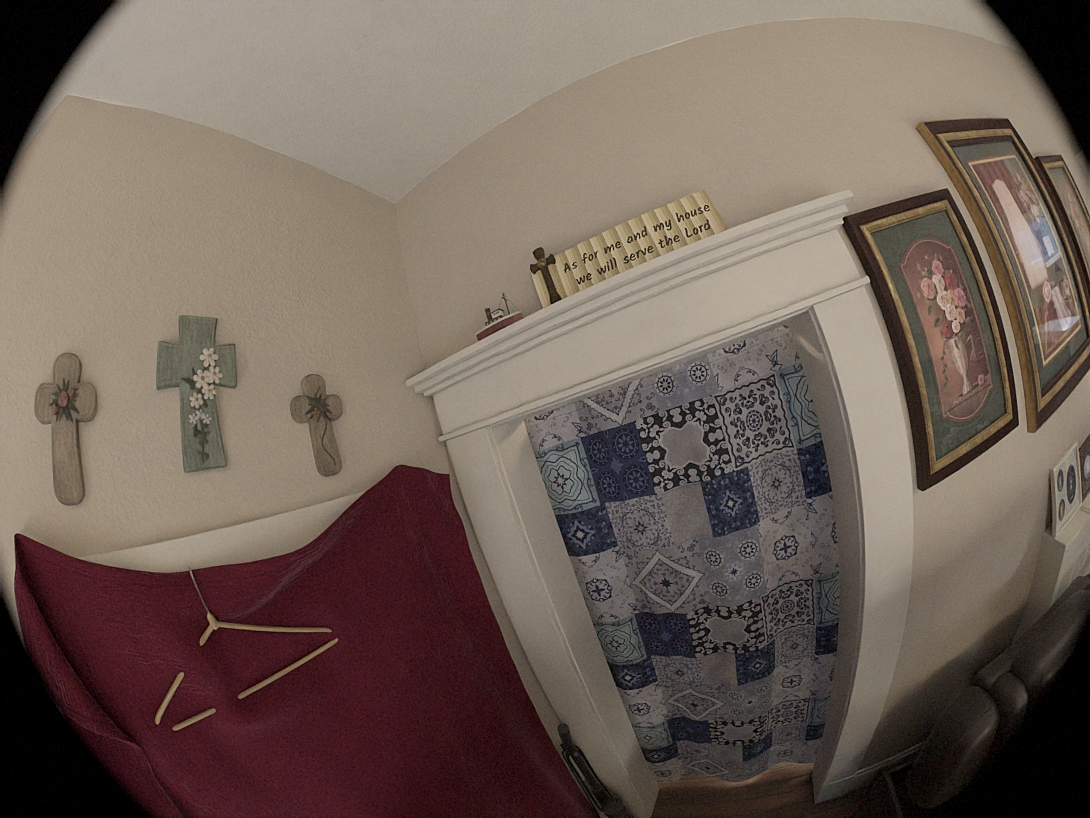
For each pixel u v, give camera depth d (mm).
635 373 665
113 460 172
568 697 721
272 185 529
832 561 629
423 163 854
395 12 333
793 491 716
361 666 397
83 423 128
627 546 919
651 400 880
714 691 745
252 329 464
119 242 183
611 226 674
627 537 914
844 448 500
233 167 417
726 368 788
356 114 571
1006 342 229
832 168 445
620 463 901
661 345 620
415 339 905
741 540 750
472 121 755
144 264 244
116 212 161
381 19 337
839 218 430
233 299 431
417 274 918
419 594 580
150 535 198
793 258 499
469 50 509
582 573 947
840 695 435
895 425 414
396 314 861
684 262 558
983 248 253
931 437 361
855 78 343
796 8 320
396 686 423
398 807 231
